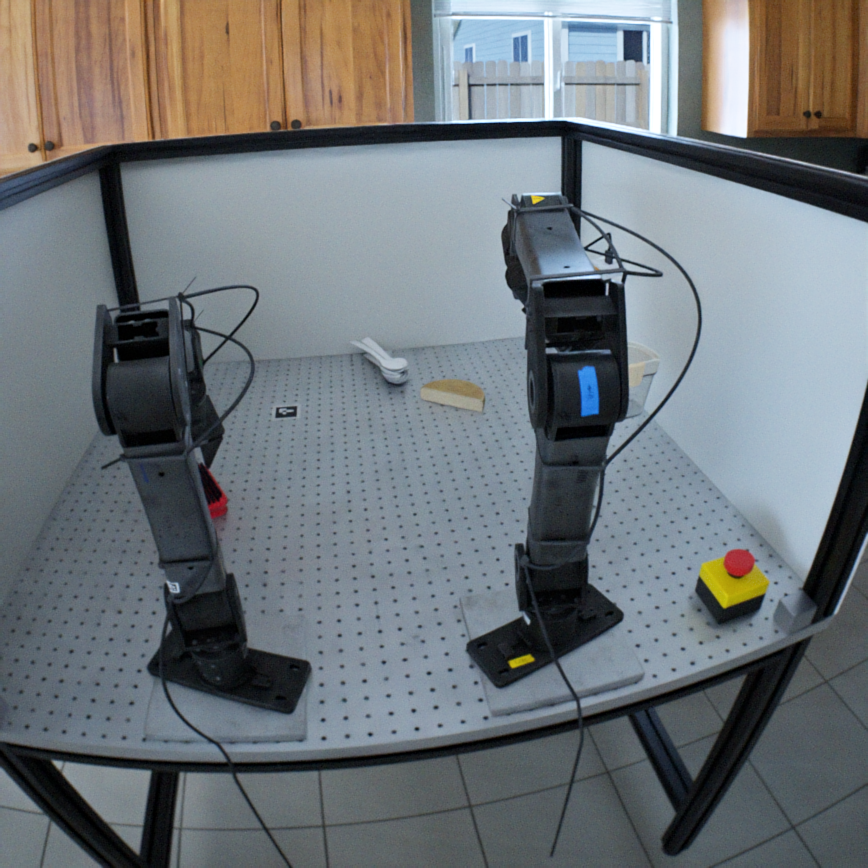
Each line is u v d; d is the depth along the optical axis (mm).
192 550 523
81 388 1045
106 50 1587
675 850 800
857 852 686
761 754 1026
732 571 639
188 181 1312
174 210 1320
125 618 645
